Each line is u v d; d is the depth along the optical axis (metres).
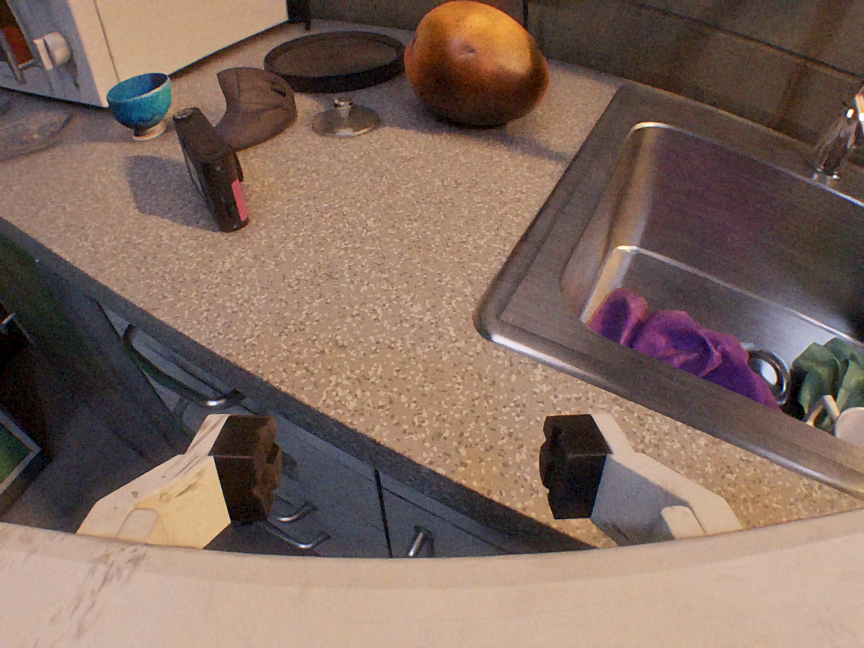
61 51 0.454
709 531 0.073
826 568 0.054
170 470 0.086
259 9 0.654
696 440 0.258
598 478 0.098
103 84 0.495
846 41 0.428
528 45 0.413
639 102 0.546
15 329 1.356
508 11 0.618
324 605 0.054
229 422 0.102
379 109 0.509
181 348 0.326
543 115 0.509
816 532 0.061
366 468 0.417
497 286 0.328
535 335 0.303
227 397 0.398
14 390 1.297
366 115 0.483
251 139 0.447
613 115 0.512
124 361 0.603
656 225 0.596
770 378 0.490
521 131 0.481
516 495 0.239
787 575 0.054
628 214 0.593
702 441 0.258
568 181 0.415
